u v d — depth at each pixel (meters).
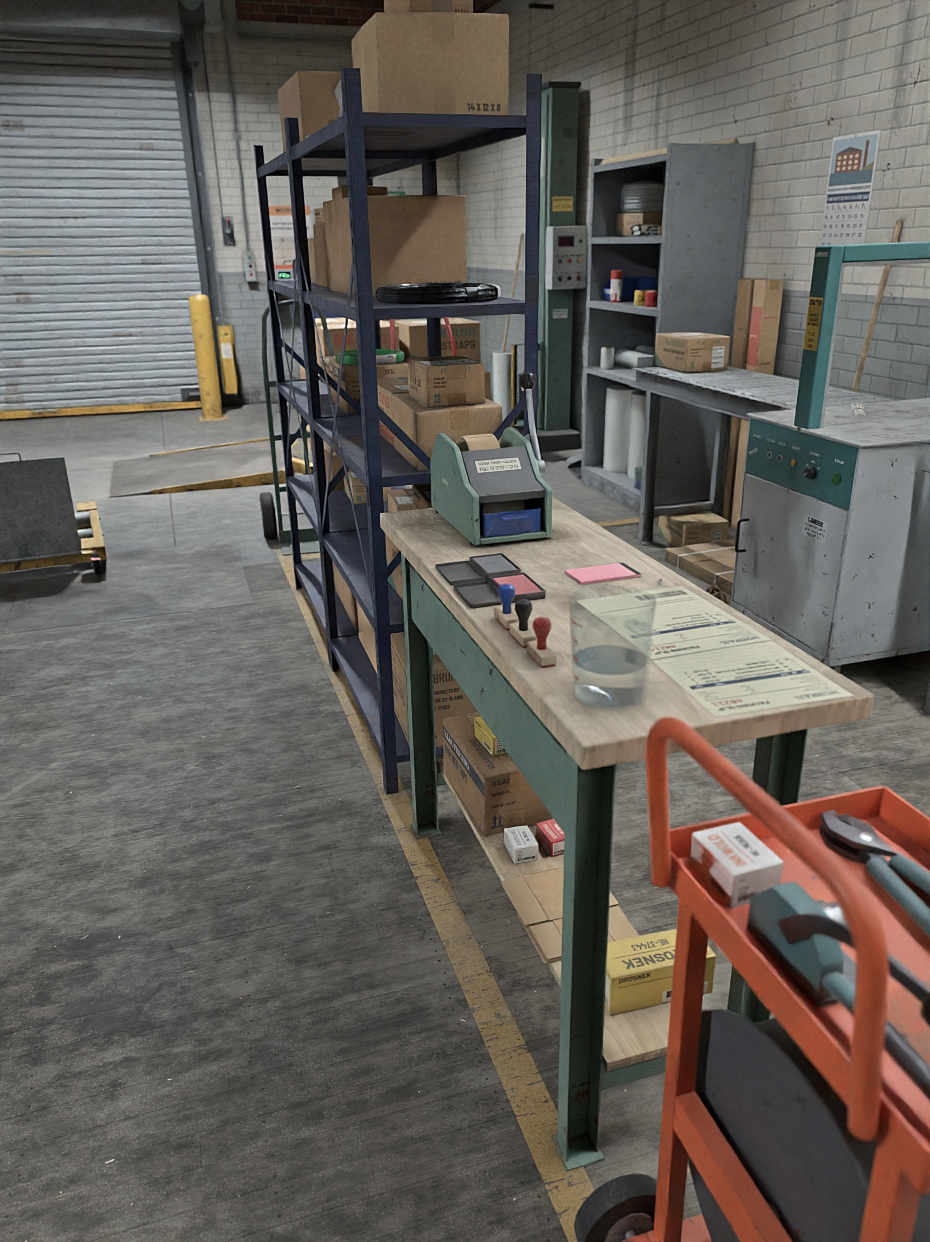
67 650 3.704
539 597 1.715
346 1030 1.905
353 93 2.038
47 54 7.689
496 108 2.203
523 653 1.497
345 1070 1.814
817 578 3.179
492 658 1.552
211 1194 1.590
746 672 1.417
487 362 8.933
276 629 3.867
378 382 2.843
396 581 2.725
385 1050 1.856
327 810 2.634
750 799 0.874
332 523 3.428
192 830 2.558
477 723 2.242
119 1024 1.933
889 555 3.089
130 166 8.125
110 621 3.980
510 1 7.347
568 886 1.434
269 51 8.205
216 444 7.410
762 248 4.749
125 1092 1.781
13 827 2.590
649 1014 1.669
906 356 3.933
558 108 6.279
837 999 0.958
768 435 3.335
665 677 1.408
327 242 2.915
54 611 4.096
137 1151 1.667
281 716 3.159
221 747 2.973
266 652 3.652
